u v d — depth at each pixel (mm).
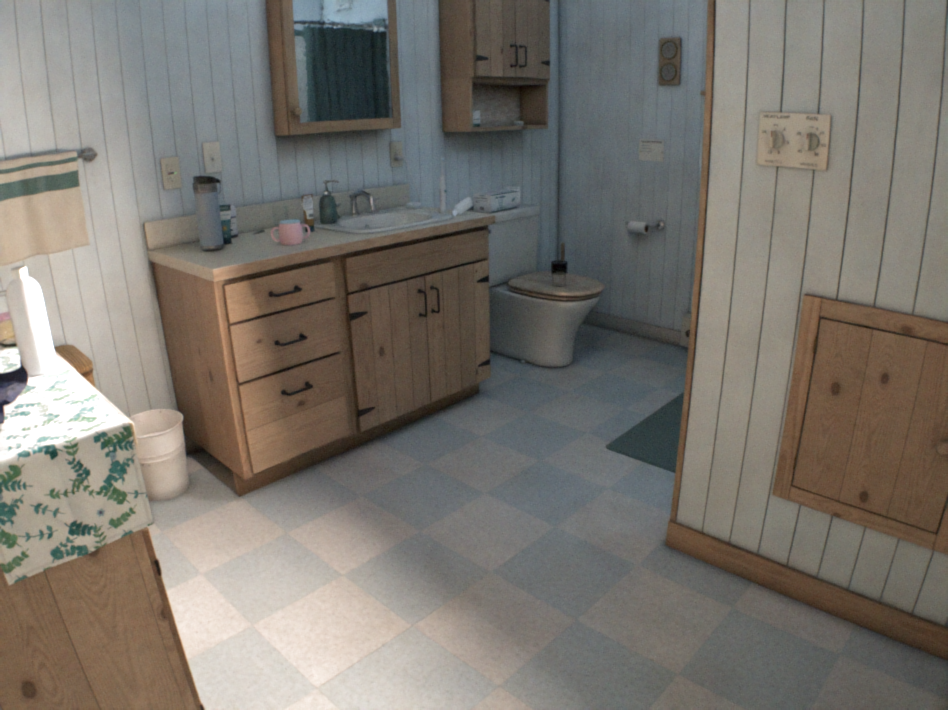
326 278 2256
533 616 1719
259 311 2096
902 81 1231
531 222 3534
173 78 2219
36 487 854
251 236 2462
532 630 1669
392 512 2203
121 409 2361
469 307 2810
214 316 2036
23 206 1891
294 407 2277
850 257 1414
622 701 1434
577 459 2511
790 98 1410
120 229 2216
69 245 2016
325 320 2292
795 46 1366
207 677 1510
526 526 2111
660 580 1833
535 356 3429
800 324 1528
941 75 1172
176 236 2355
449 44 3015
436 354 2729
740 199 1565
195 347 2219
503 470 2450
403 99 2987
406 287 2529
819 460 1575
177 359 2381
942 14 1133
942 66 1165
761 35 1411
